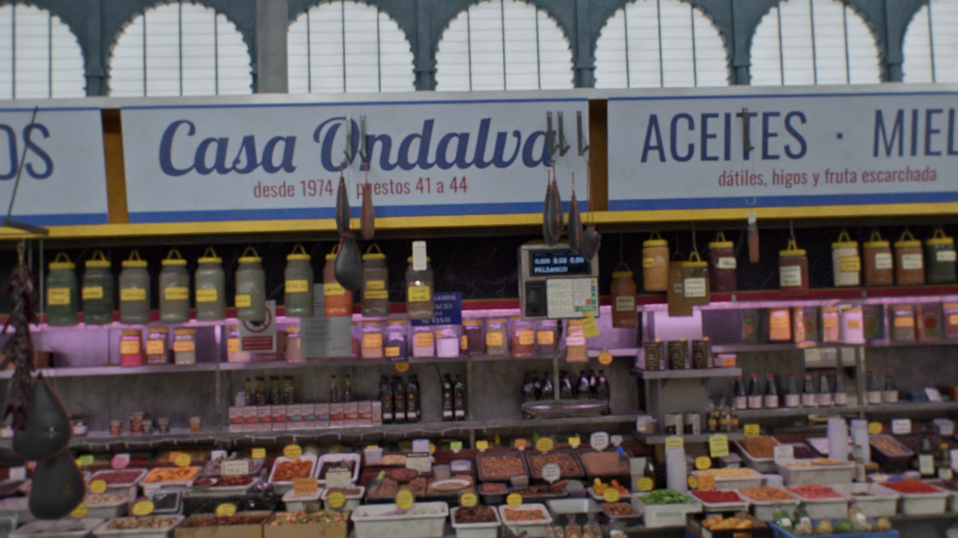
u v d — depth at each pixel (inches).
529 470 202.93
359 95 166.46
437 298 195.47
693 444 212.26
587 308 174.91
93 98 163.59
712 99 170.22
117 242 171.94
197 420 213.40
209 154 165.57
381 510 182.22
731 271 177.83
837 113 172.06
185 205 166.40
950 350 236.15
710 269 180.15
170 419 223.44
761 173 172.53
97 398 222.32
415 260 169.38
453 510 182.81
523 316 175.00
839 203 174.21
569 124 169.08
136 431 216.97
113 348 223.74
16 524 183.48
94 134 163.85
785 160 172.52
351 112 166.28
